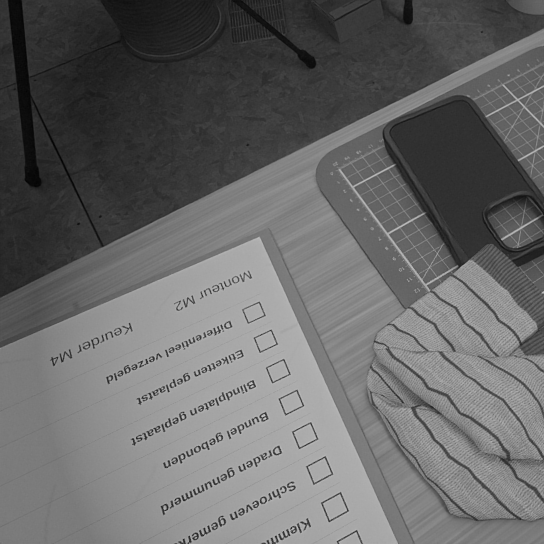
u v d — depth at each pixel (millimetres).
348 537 315
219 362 360
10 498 324
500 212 410
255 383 354
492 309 358
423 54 1741
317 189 423
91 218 1476
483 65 480
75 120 1622
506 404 308
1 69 1708
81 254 1429
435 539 318
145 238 404
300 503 323
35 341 366
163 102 1652
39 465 332
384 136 424
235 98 1660
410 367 322
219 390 352
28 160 1453
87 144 1583
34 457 334
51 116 1628
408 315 358
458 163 414
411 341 344
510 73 471
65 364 359
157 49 1700
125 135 1598
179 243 402
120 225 1467
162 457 334
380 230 403
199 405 348
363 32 1782
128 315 374
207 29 1737
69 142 1586
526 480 321
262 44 1758
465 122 432
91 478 329
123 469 331
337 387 354
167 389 352
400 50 1748
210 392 351
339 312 379
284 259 397
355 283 389
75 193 1511
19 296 384
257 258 393
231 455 335
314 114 1634
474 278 365
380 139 439
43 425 342
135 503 323
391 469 335
